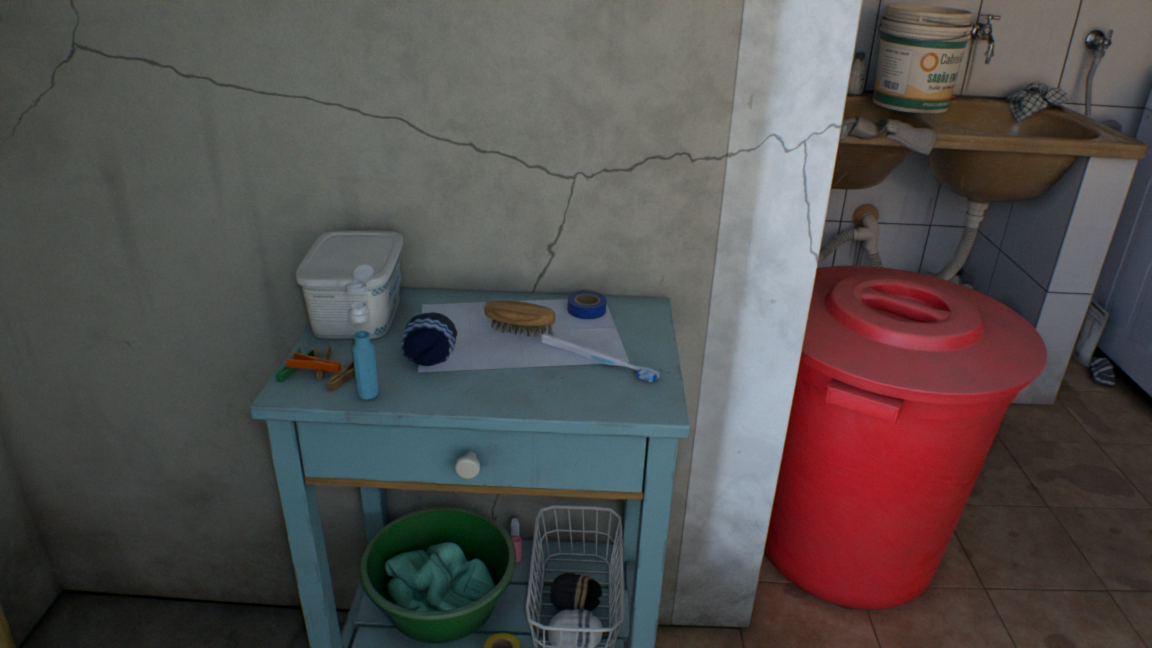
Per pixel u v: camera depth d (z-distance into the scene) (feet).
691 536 5.170
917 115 7.596
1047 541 6.372
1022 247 8.096
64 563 5.517
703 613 5.493
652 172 4.059
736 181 4.065
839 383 4.827
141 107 3.987
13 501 5.111
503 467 3.469
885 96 7.771
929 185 8.952
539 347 3.831
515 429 3.322
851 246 9.328
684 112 3.913
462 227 4.234
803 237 4.192
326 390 3.450
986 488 6.969
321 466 3.504
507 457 3.443
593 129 3.968
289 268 4.380
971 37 8.179
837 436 5.088
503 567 4.631
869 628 5.559
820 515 5.445
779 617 5.640
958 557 6.200
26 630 5.250
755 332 4.462
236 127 4.022
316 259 3.867
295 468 3.511
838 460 5.159
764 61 3.785
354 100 3.940
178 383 4.761
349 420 3.331
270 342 4.604
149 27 3.802
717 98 3.875
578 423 3.297
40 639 5.236
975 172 7.432
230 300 4.486
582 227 4.210
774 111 3.894
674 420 3.321
